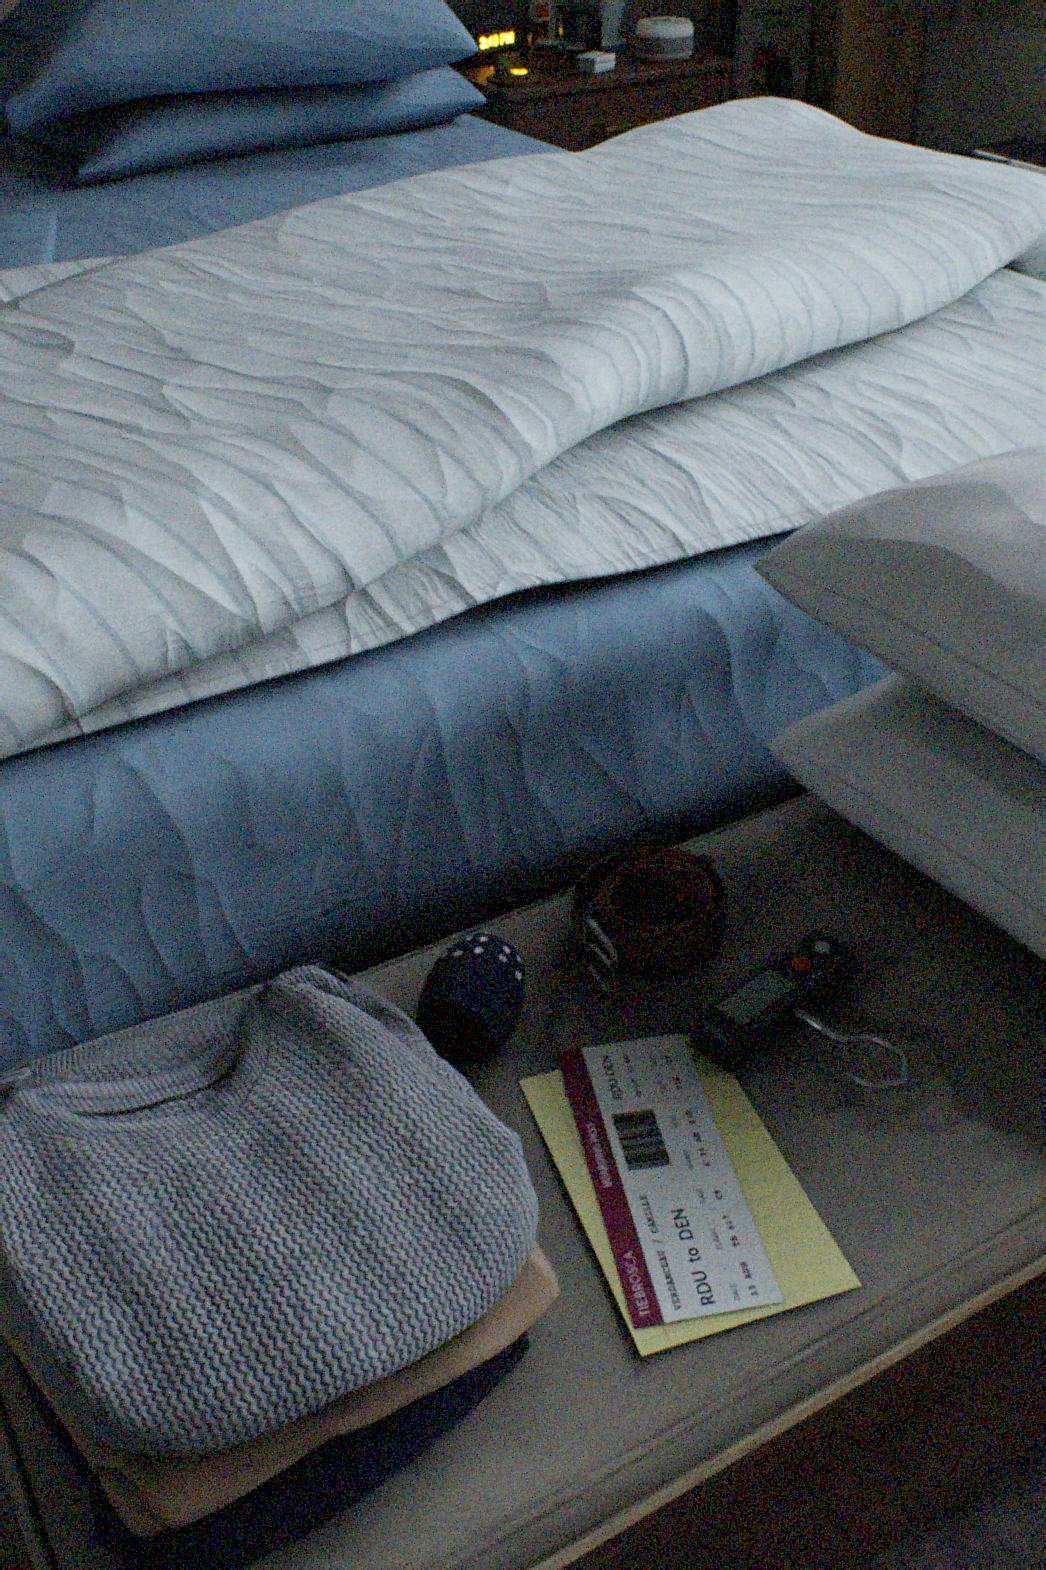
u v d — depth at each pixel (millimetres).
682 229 1535
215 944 1084
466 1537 703
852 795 1048
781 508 1235
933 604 926
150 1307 667
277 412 1147
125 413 1160
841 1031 959
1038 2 2656
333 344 1271
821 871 1086
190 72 2182
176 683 1035
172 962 1071
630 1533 787
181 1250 694
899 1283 810
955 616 911
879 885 1074
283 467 1075
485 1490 717
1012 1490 1177
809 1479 877
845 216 1541
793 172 1708
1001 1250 835
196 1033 864
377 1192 717
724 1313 786
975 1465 1017
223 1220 704
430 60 2273
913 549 959
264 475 1065
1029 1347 956
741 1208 840
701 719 1237
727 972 1005
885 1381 862
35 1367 727
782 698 1274
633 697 1188
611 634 1157
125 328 1327
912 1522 1009
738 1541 869
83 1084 813
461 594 1113
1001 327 1538
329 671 1091
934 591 928
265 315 1347
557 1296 801
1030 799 963
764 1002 934
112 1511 680
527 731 1147
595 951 989
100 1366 644
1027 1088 917
